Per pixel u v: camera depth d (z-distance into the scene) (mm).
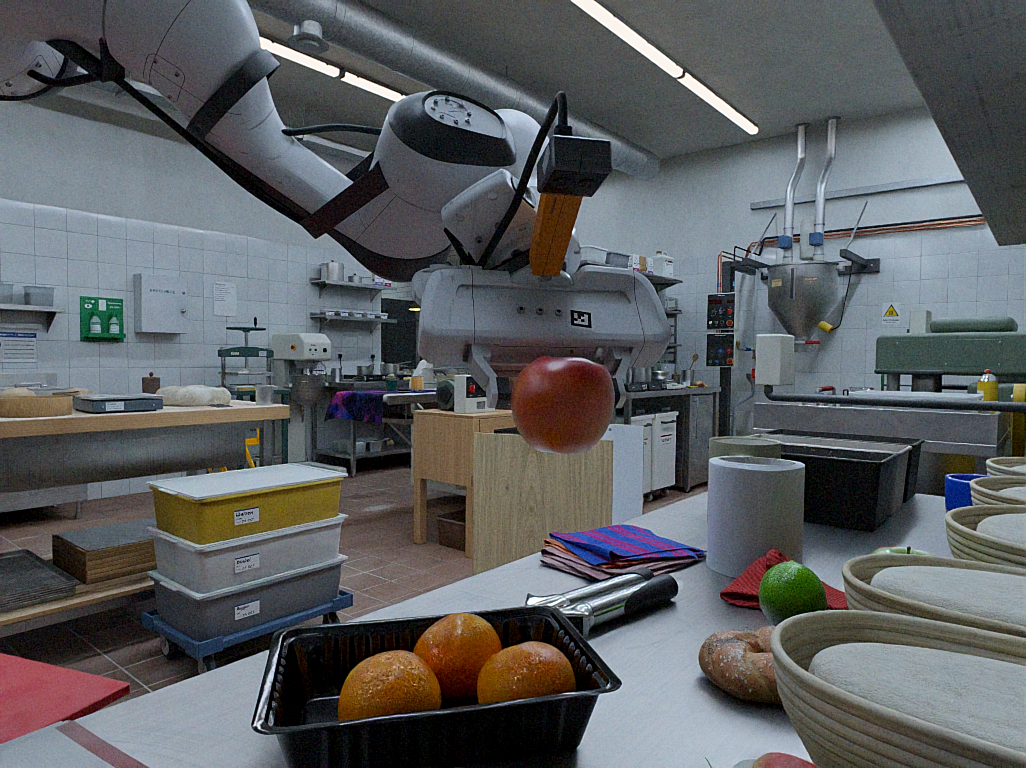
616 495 2979
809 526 943
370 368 6579
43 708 642
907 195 5752
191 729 416
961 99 473
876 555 549
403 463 7021
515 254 557
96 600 2423
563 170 439
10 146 4645
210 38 521
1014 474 934
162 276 5314
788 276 5676
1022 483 876
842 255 5360
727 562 722
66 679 700
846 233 6033
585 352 533
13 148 4659
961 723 307
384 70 5047
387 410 7208
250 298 6055
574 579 706
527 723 379
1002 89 455
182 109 563
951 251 5559
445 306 503
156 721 424
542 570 735
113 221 5164
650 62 4869
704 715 438
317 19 3607
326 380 6547
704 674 495
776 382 2577
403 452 6625
